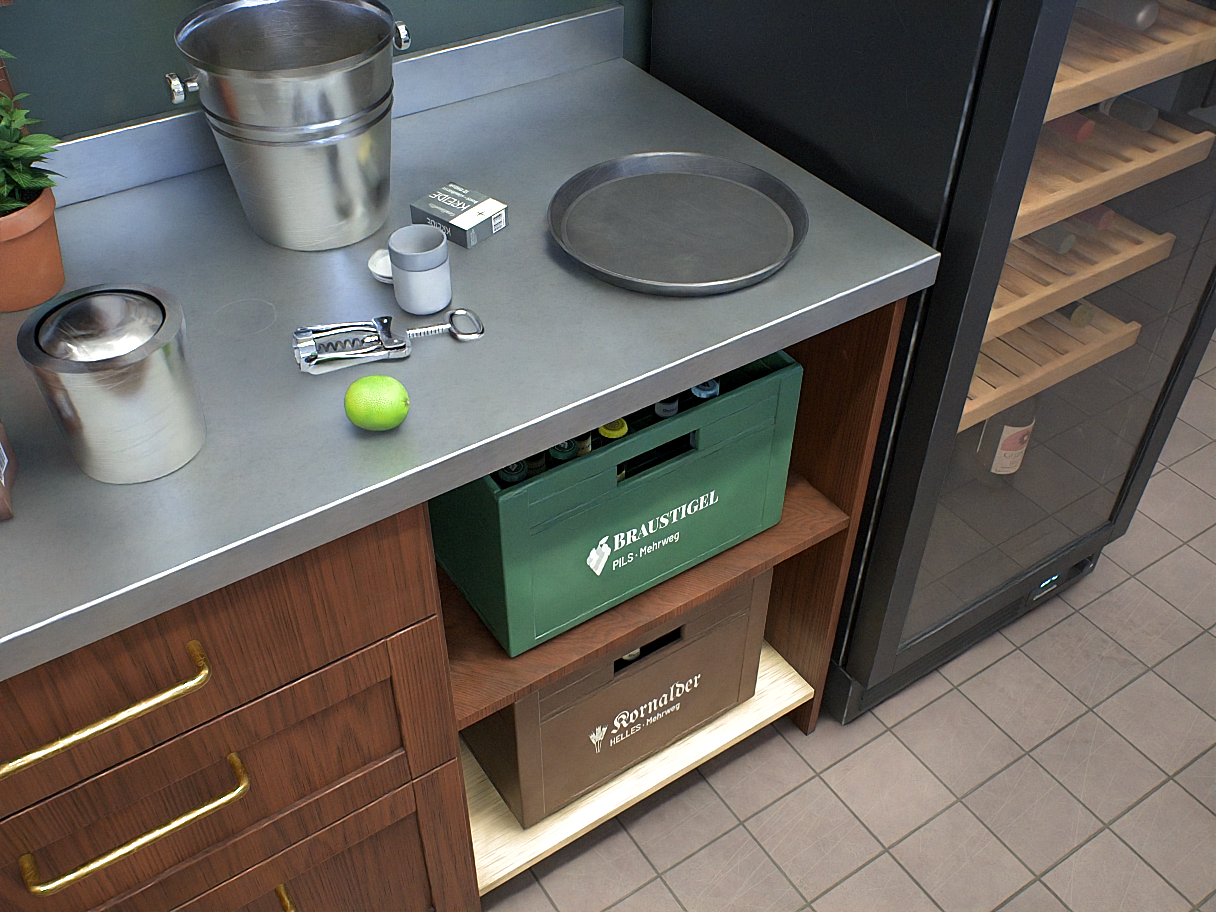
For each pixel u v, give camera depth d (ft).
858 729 6.093
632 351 3.613
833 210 4.262
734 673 5.472
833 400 4.785
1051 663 6.427
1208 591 6.830
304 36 4.089
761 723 5.672
